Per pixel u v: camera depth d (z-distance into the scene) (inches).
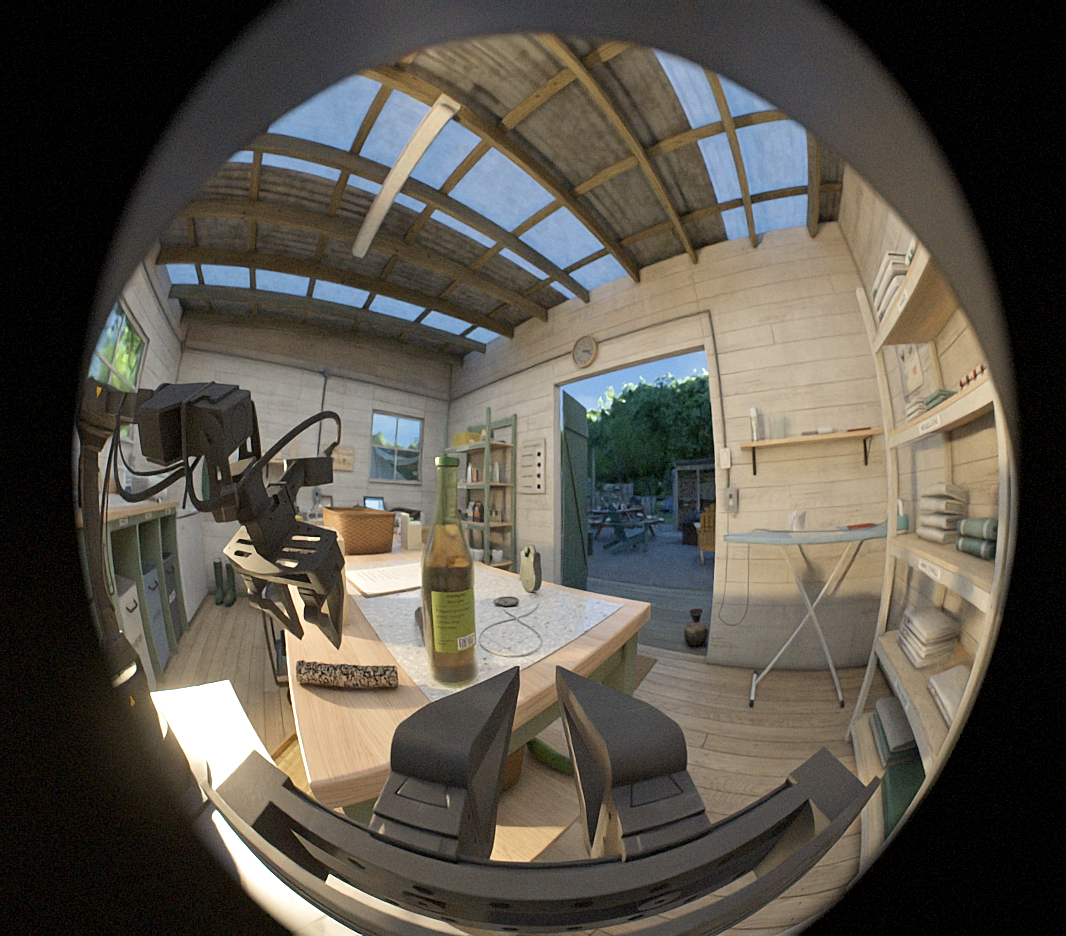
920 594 19.44
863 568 41.00
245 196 29.26
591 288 107.00
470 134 42.88
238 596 69.51
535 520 115.91
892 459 24.07
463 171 51.05
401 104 30.95
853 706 25.90
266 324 78.21
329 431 113.46
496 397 137.91
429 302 99.33
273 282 64.56
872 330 26.06
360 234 55.15
